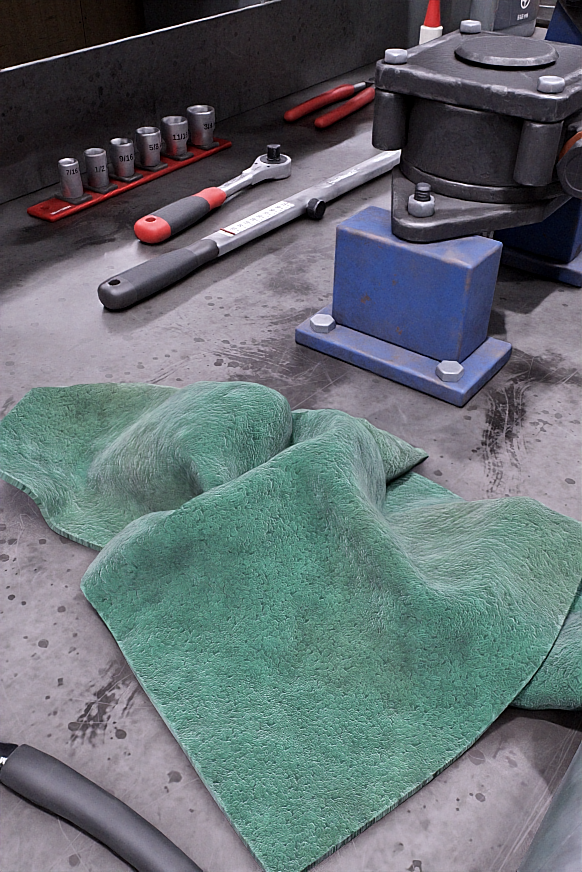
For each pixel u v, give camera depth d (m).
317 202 0.677
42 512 0.394
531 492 0.424
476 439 0.458
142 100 0.790
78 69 0.719
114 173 0.743
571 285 0.602
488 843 0.283
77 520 0.398
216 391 0.384
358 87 0.962
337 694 0.321
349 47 1.029
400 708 0.317
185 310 0.568
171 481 0.377
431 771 0.298
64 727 0.315
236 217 0.691
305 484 0.351
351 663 0.326
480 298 0.480
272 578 0.342
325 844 0.278
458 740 0.307
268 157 0.758
